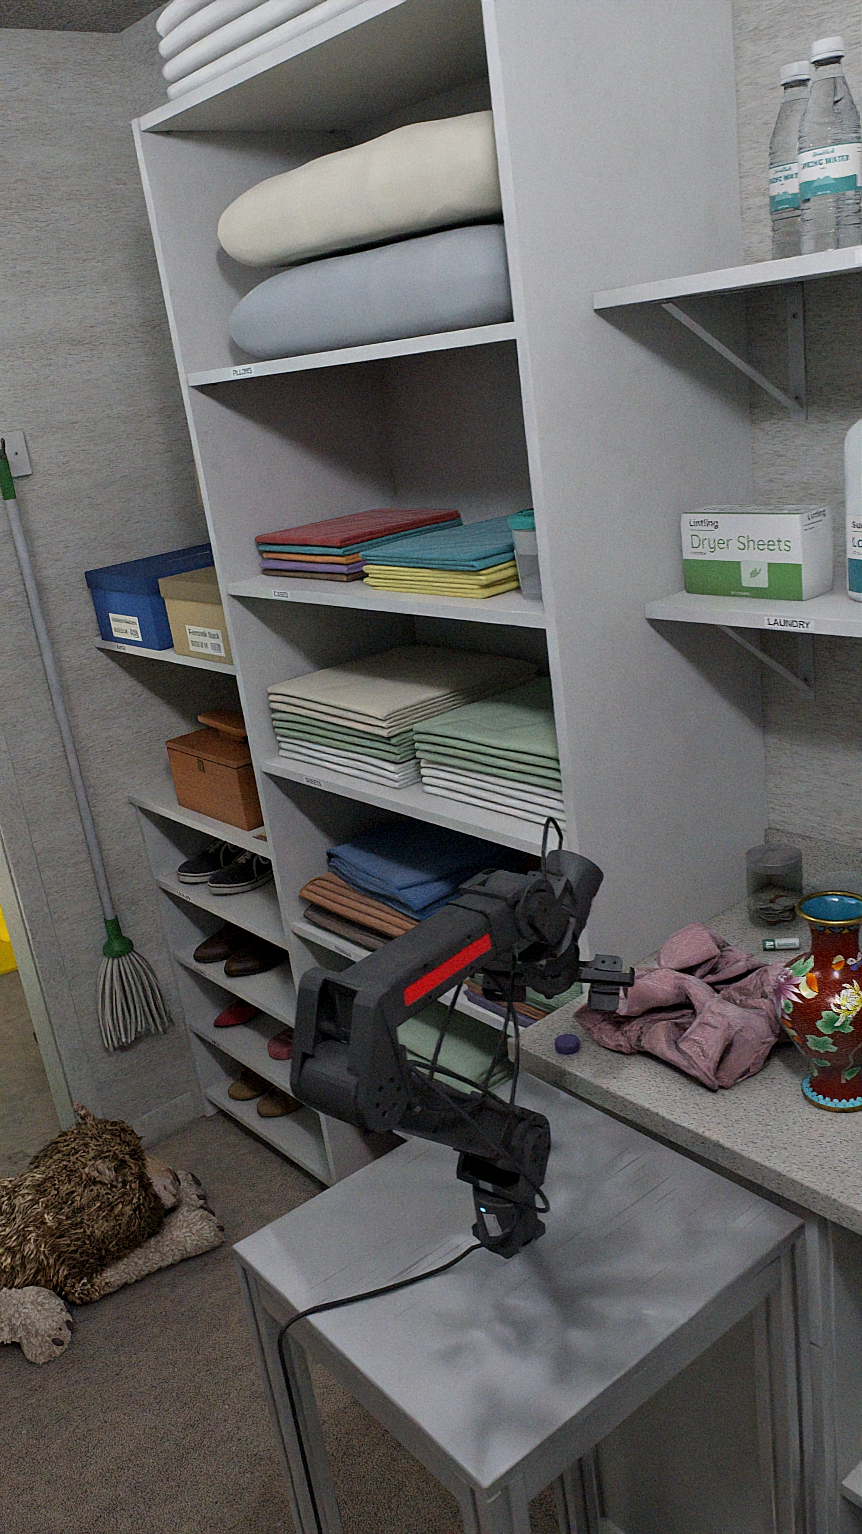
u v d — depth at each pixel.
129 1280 2.527
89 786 2.755
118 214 2.573
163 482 2.743
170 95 1.782
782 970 1.330
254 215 1.733
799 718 1.745
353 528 1.977
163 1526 1.997
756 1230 1.182
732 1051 1.377
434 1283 1.174
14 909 2.721
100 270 2.569
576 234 1.395
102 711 2.744
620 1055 1.481
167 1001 2.984
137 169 2.583
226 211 1.798
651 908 1.699
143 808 2.828
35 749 2.659
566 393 1.428
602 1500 1.767
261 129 1.957
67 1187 2.450
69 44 2.451
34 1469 2.140
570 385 1.430
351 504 2.205
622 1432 1.669
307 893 2.227
